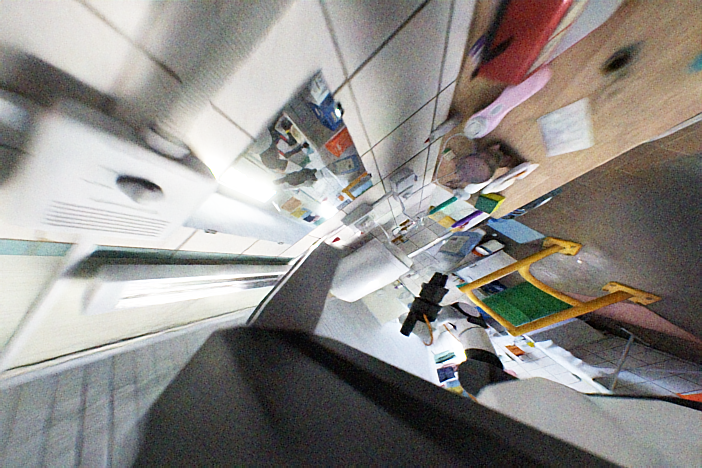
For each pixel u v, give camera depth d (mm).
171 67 163
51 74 139
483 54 172
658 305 1175
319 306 76
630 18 167
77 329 469
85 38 133
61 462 495
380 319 2969
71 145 137
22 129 140
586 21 158
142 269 335
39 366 513
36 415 520
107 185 170
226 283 514
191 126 178
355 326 2283
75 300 370
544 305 2084
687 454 150
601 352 1783
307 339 62
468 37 265
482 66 205
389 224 1028
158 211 219
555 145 296
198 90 157
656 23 160
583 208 1012
